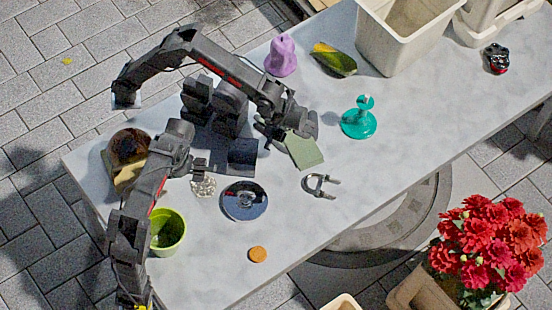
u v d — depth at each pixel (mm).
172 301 2255
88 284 2806
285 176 2440
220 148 2468
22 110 3086
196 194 2395
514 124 3183
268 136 2382
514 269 2302
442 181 3052
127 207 1880
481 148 3123
